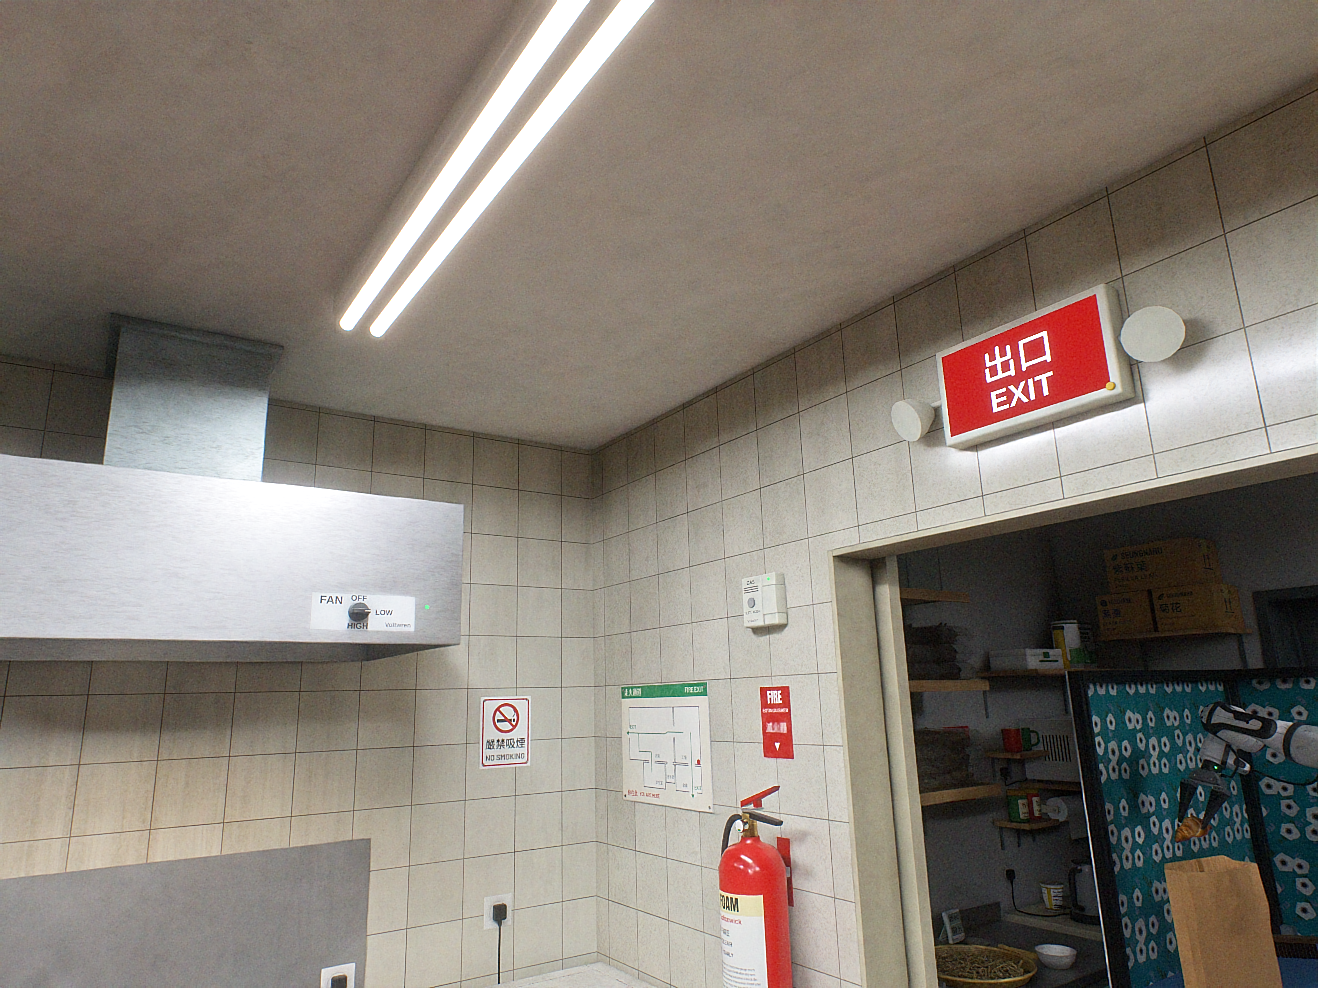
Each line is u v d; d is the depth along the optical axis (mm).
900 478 1710
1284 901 3118
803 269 1660
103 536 1426
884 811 1768
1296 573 3383
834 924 1726
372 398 2285
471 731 2383
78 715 1887
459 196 1315
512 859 2371
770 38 1075
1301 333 1157
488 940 2287
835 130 1254
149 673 1980
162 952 1877
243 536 1549
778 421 2042
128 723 1936
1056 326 1411
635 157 1303
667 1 1014
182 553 1487
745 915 1723
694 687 2196
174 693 1999
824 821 1779
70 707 1882
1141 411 1325
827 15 1042
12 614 1335
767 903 1727
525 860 2392
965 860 3416
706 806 2102
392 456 2425
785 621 1933
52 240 1485
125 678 1951
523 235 1511
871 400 1799
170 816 1943
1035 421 1439
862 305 1820
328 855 2106
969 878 3406
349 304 1655
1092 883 3296
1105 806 2687
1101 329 1346
